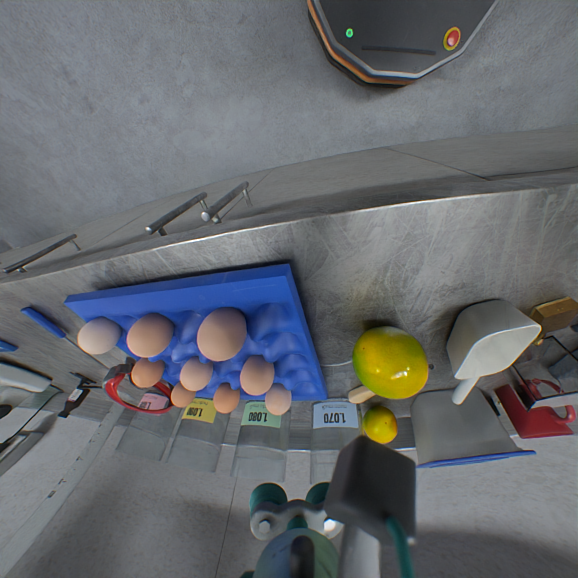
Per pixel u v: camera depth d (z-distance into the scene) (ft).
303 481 1.523
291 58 2.129
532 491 1.134
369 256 0.531
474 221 0.444
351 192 0.990
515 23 1.745
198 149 2.871
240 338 0.558
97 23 1.906
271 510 0.377
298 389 1.025
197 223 1.134
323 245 0.518
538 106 2.145
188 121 2.617
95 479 1.693
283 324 0.643
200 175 3.132
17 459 1.962
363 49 1.526
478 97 2.185
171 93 2.378
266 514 0.371
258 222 0.519
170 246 0.545
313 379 0.916
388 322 0.714
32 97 2.365
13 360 1.592
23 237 4.128
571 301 0.565
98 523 1.434
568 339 0.772
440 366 0.940
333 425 1.117
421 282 0.581
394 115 2.460
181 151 2.890
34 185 3.238
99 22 1.900
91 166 3.016
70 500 1.591
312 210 0.507
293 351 0.746
